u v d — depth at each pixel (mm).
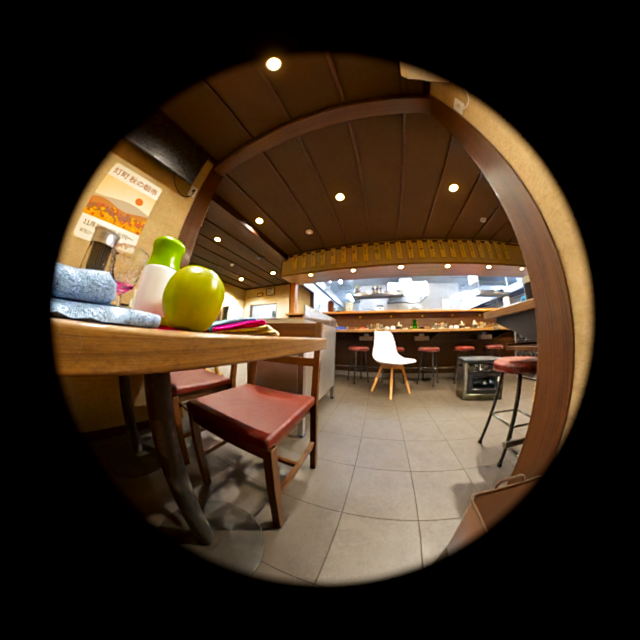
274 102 560
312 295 4527
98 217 323
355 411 1347
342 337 2959
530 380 1205
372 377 2648
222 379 800
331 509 383
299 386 958
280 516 298
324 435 959
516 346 405
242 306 5383
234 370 875
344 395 1787
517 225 312
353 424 1109
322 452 772
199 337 121
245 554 150
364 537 246
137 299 162
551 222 166
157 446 183
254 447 349
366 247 2585
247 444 357
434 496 358
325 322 1421
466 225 1701
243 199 1604
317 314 1225
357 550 198
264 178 1335
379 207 1753
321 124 727
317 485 517
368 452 756
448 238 2116
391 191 1464
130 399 425
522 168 181
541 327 268
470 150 380
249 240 2544
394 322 2678
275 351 234
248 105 544
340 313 2939
